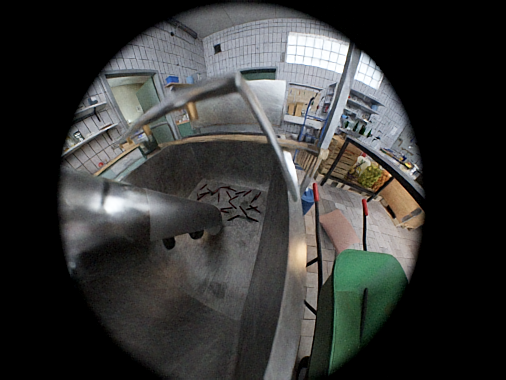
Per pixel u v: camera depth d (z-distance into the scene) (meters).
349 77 0.108
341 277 0.277
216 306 0.289
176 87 1.326
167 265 0.389
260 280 0.185
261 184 0.688
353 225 0.801
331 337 0.092
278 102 0.337
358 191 1.156
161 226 0.161
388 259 0.157
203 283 0.351
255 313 0.121
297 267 0.078
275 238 0.166
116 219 0.078
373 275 0.201
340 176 1.152
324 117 1.876
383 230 0.632
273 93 0.313
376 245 0.560
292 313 0.052
